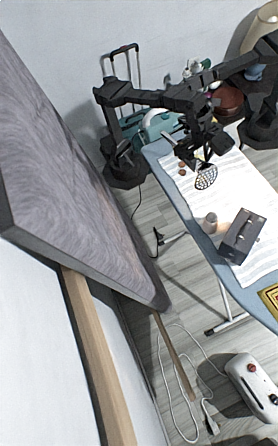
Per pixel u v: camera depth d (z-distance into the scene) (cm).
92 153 217.4
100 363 52.2
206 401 157.9
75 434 40.0
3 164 44.6
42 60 148.4
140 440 83.0
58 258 53.2
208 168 83.8
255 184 117.6
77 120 186.9
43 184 44.6
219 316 176.1
